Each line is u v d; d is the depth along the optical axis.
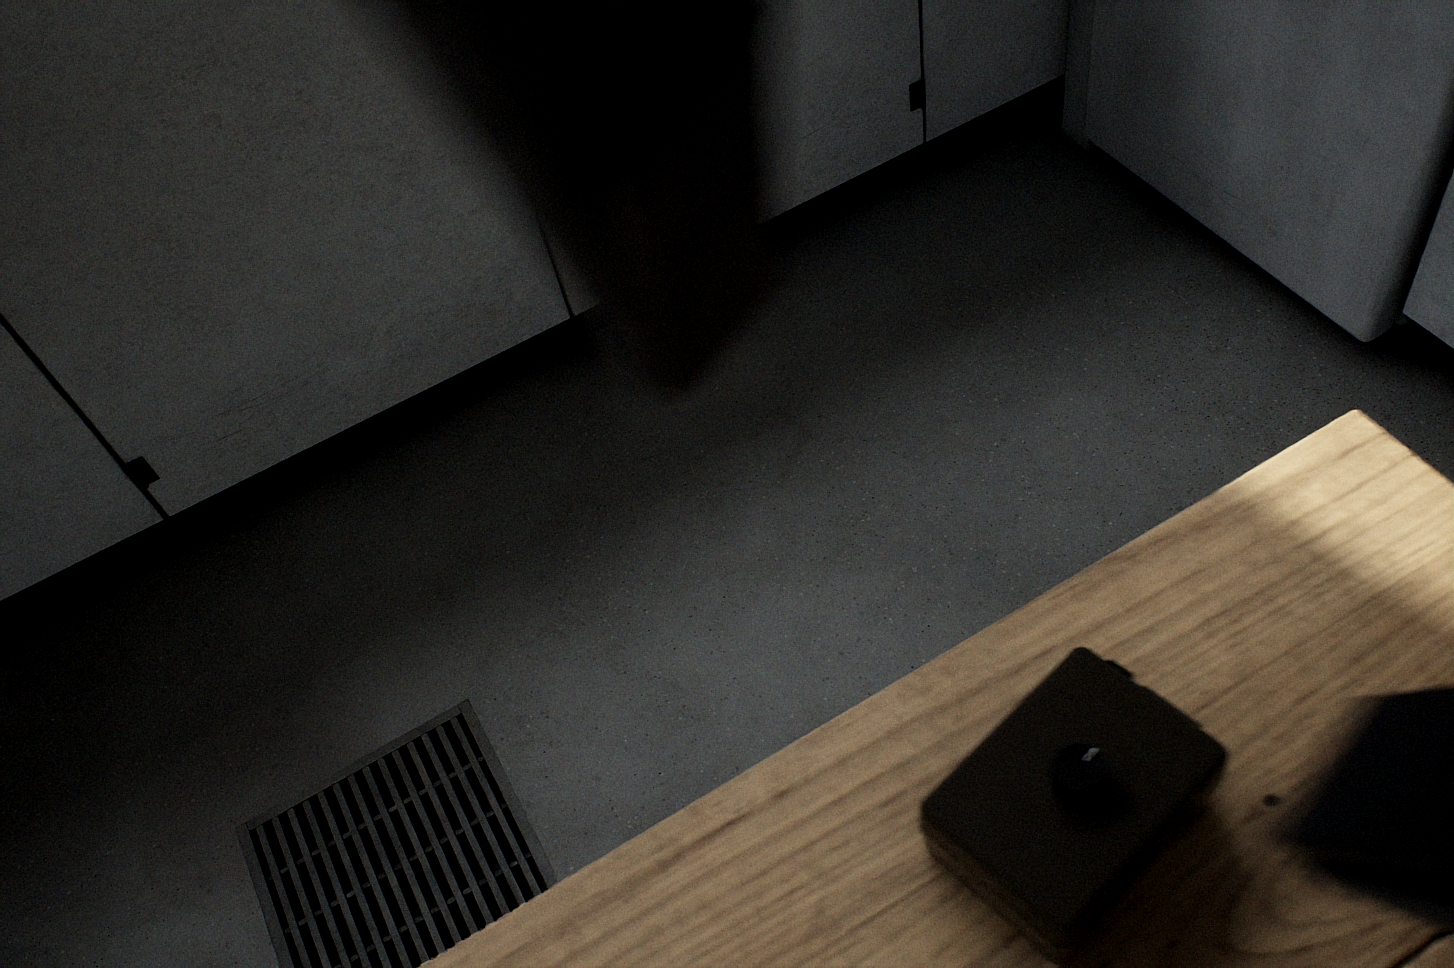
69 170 1.310
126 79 1.280
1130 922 0.392
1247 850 0.400
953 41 1.801
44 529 1.577
